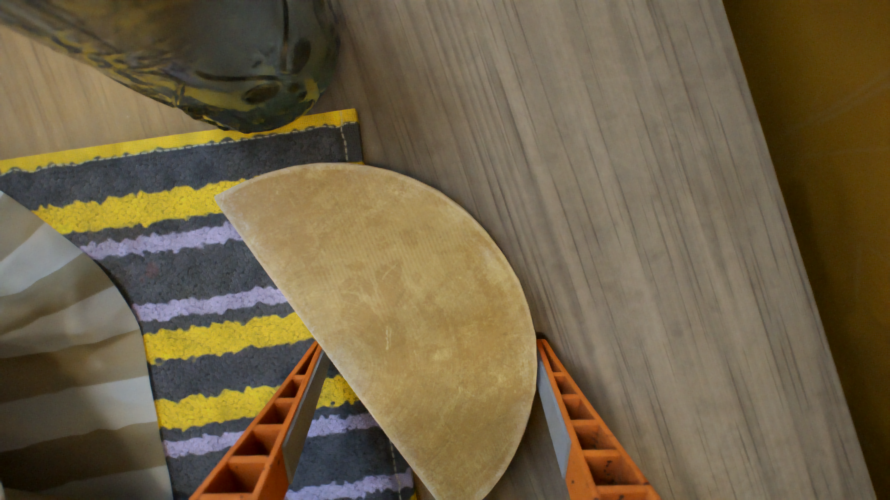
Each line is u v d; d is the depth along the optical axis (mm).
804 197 196
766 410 189
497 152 185
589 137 184
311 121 180
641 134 184
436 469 157
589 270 186
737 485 190
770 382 188
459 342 157
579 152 185
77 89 184
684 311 187
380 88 184
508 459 161
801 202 198
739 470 190
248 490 125
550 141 184
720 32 183
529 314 161
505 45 183
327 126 180
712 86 183
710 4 182
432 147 185
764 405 189
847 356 202
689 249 186
